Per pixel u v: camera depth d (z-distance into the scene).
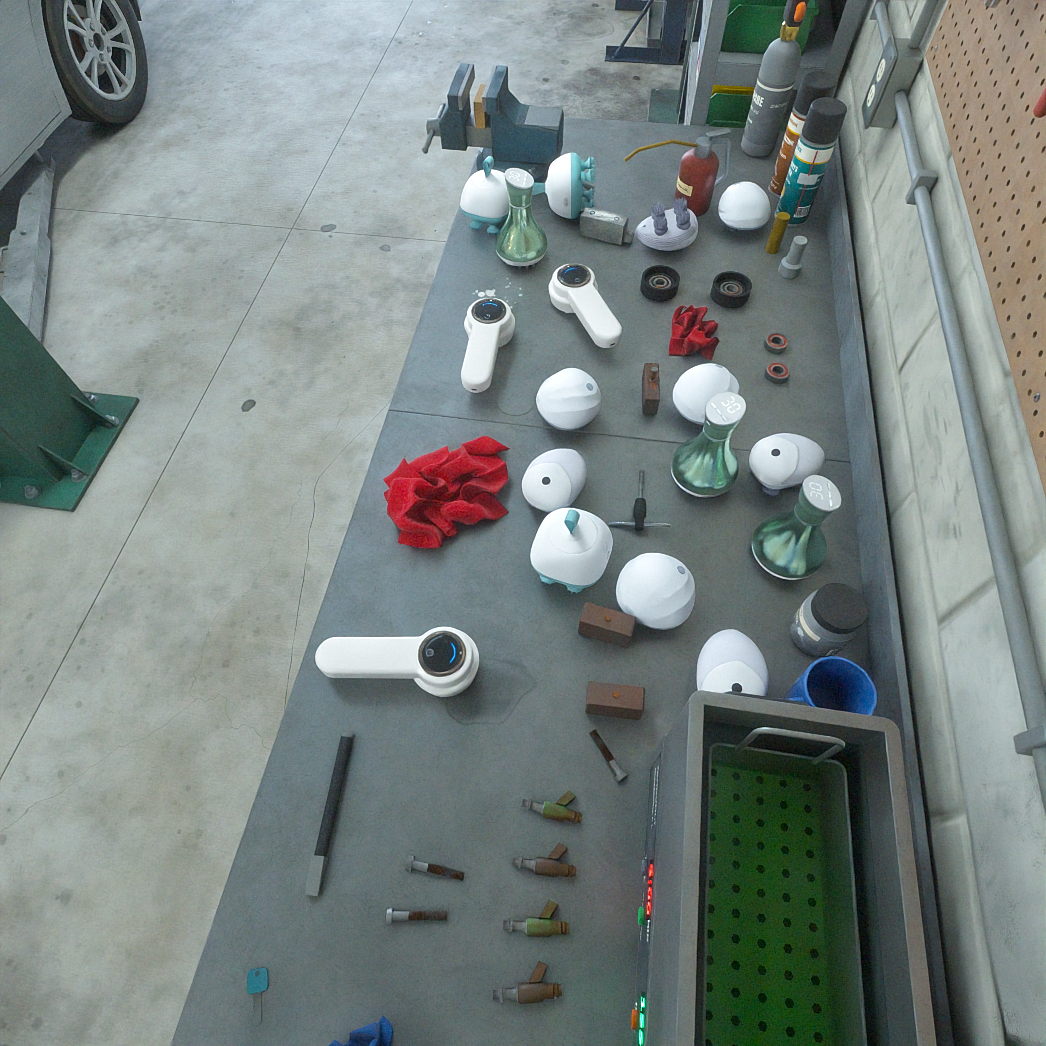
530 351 1.204
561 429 1.082
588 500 1.039
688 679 0.892
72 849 1.616
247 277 2.660
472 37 3.606
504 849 0.793
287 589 1.956
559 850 0.778
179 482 2.160
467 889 0.773
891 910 0.538
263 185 2.970
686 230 1.281
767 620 0.931
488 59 3.483
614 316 1.168
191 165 3.062
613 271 1.307
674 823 0.602
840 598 0.845
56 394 2.097
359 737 0.864
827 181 1.393
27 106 2.701
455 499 1.036
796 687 0.817
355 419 2.276
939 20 1.020
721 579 0.965
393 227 2.797
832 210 1.331
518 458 1.084
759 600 0.947
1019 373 0.666
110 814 1.654
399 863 0.789
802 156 1.251
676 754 0.639
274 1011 0.719
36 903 1.559
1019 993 0.589
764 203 1.307
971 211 0.802
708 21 1.445
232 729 1.753
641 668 0.901
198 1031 0.712
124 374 2.408
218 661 1.849
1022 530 0.667
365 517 1.034
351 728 0.870
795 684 0.828
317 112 3.264
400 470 1.064
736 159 1.485
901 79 1.087
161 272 2.688
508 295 1.280
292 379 2.376
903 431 0.965
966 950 0.669
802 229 1.357
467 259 1.336
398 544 1.008
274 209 2.880
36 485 2.149
